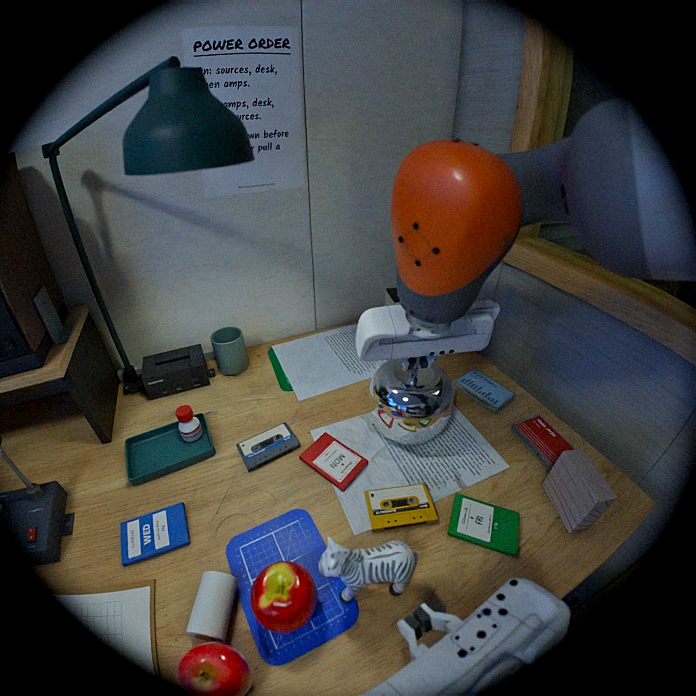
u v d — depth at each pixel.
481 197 0.263
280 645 0.348
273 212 0.710
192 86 0.267
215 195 0.640
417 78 0.669
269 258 0.761
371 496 0.505
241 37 0.510
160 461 0.563
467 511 0.480
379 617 0.376
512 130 0.616
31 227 0.493
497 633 0.237
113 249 0.617
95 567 0.410
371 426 0.633
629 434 0.539
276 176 0.667
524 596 0.263
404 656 0.338
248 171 0.640
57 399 0.691
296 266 0.798
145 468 0.550
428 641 0.350
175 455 0.575
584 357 0.600
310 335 0.896
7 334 0.412
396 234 0.339
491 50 0.592
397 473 0.548
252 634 0.357
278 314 0.849
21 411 0.655
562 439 0.572
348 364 0.786
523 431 0.593
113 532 0.456
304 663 0.334
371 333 0.444
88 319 0.633
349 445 0.597
